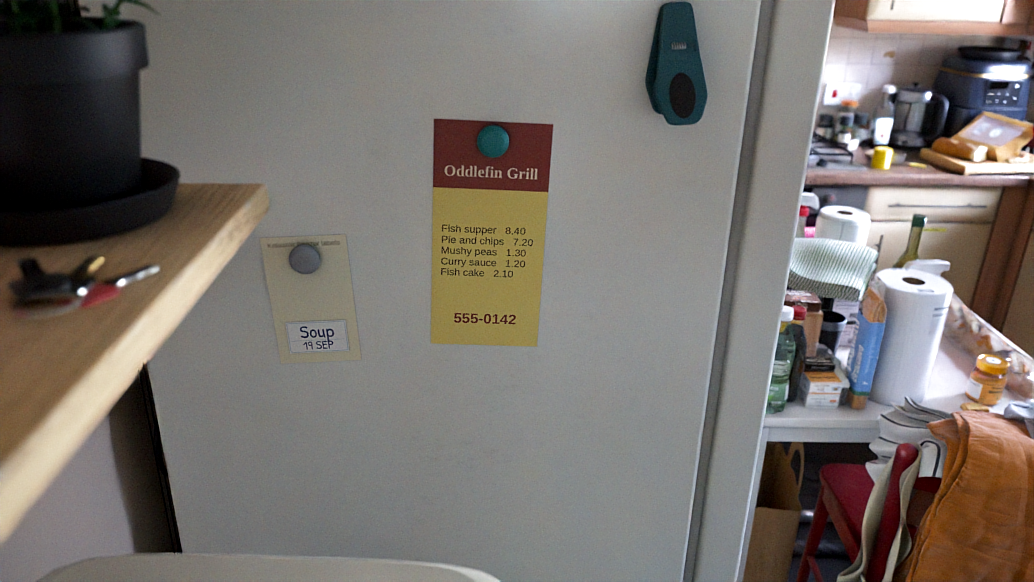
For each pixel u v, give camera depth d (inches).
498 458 31.40
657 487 32.35
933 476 54.40
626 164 26.86
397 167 26.53
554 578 34.02
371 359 29.37
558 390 30.29
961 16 112.25
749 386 30.63
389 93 25.54
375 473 31.41
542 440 31.16
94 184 16.61
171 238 16.75
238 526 32.12
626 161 26.82
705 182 27.25
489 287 28.41
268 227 27.15
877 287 63.66
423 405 30.27
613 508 32.67
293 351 29.03
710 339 29.72
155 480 34.83
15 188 16.00
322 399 29.95
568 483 32.05
